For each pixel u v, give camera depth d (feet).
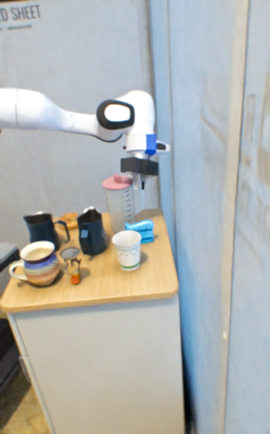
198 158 2.023
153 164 3.179
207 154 1.764
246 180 1.186
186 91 2.231
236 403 1.685
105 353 2.972
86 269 2.967
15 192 5.436
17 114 2.895
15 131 4.977
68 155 5.187
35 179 5.342
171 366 3.080
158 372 3.113
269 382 1.175
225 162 1.430
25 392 4.665
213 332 2.100
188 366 3.837
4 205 5.537
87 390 3.203
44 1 4.241
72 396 3.238
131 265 2.842
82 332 2.842
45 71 4.618
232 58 1.195
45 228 3.112
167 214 4.547
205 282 2.196
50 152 5.150
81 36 4.445
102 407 3.334
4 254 3.872
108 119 3.024
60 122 3.253
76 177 5.364
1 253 3.897
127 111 3.052
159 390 3.237
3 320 4.495
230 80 1.265
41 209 5.602
